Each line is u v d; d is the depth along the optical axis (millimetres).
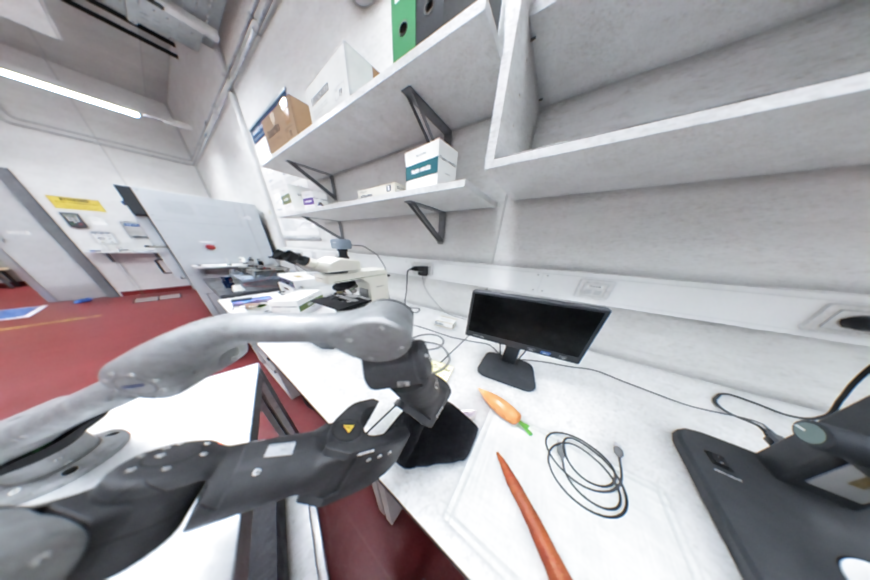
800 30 308
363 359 166
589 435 369
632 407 438
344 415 255
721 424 402
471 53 401
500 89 332
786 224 387
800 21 305
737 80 351
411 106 537
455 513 253
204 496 145
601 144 288
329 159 935
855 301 342
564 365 583
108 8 1507
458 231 814
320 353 612
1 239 2146
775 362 460
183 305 2550
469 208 718
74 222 2396
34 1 1093
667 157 320
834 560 211
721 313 436
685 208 452
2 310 2195
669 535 239
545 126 521
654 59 375
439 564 541
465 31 360
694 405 450
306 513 558
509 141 413
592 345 678
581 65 391
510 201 658
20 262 2276
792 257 397
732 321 432
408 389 212
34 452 251
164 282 3125
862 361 395
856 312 339
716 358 514
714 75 361
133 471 136
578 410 425
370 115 605
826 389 432
